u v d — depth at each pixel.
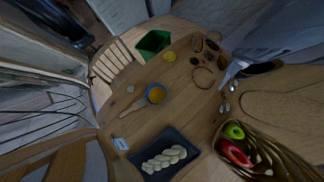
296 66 0.388
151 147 0.413
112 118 0.494
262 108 0.341
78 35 1.671
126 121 0.475
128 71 0.918
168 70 0.511
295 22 0.183
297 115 0.328
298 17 0.183
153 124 0.447
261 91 0.362
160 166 0.319
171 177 0.314
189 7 1.927
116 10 1.307
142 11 1.558
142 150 0.407
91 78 1.530
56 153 0.556
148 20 1.993
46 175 0.521
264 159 0.289
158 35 1.088
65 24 1.556
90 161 0.623
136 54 1.547
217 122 0.384
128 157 0.391
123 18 1.431
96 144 0.728
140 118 0.466
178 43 0.555
